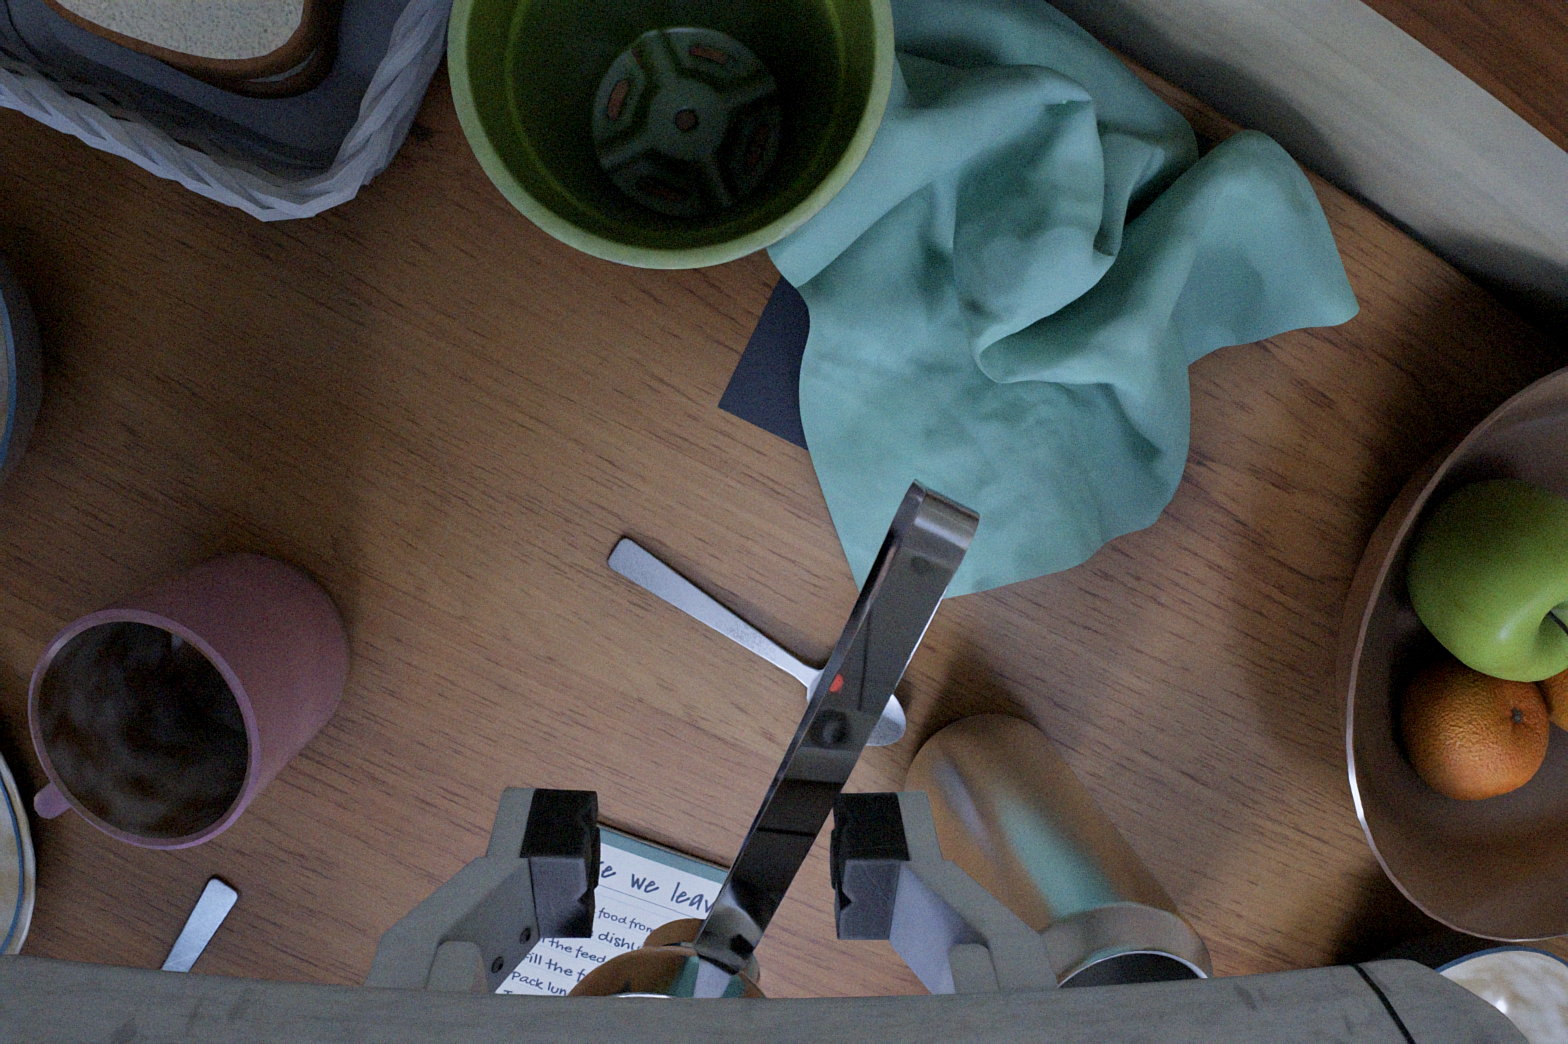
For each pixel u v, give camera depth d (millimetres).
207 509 386
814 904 430
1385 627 411
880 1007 117
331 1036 107
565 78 332
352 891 418
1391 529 350
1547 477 402
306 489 387
